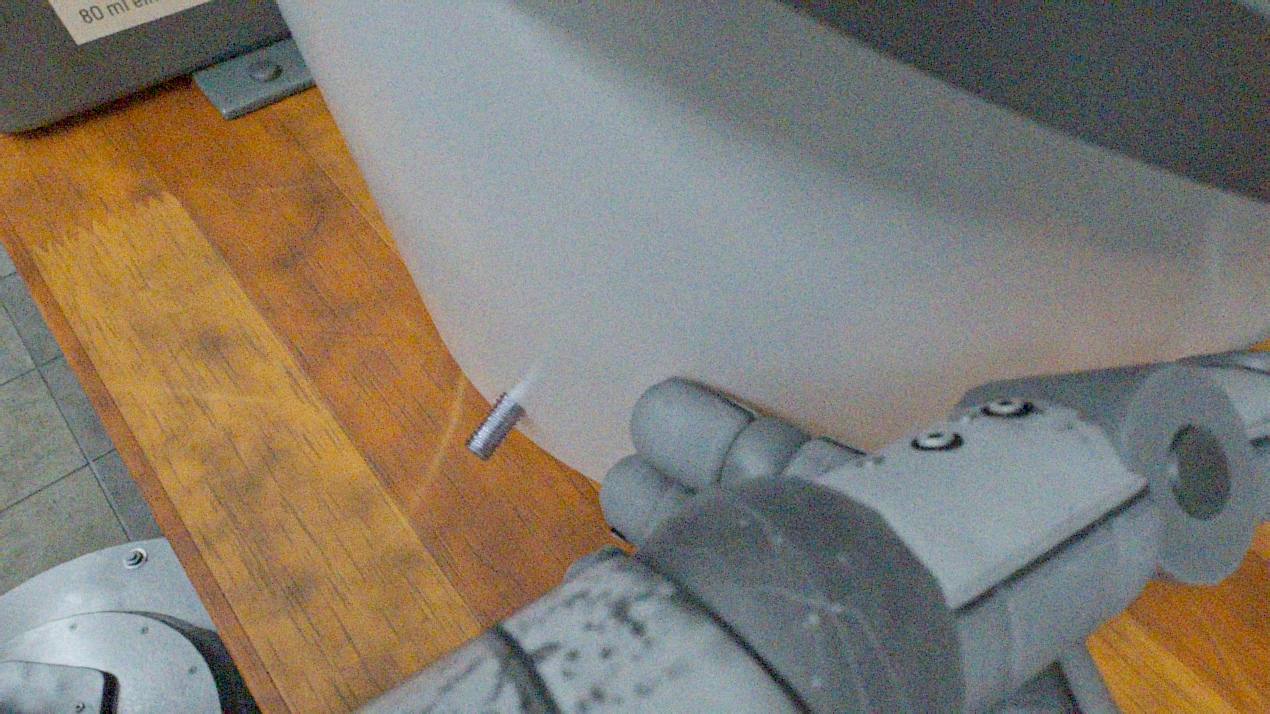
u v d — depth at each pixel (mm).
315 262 225
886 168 65
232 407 198
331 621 171
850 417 113
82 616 802
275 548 179
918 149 63
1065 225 68
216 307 214
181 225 228
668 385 102
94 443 1051
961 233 71
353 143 126
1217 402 58
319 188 240
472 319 143
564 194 86
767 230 77
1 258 1204
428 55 79
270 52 266
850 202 70
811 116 62
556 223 92
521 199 92
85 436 1056
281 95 258
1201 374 57
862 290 82
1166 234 69
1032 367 96
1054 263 74
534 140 80
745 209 75
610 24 62
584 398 139
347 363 207
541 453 197
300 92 263
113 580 912
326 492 187
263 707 161
